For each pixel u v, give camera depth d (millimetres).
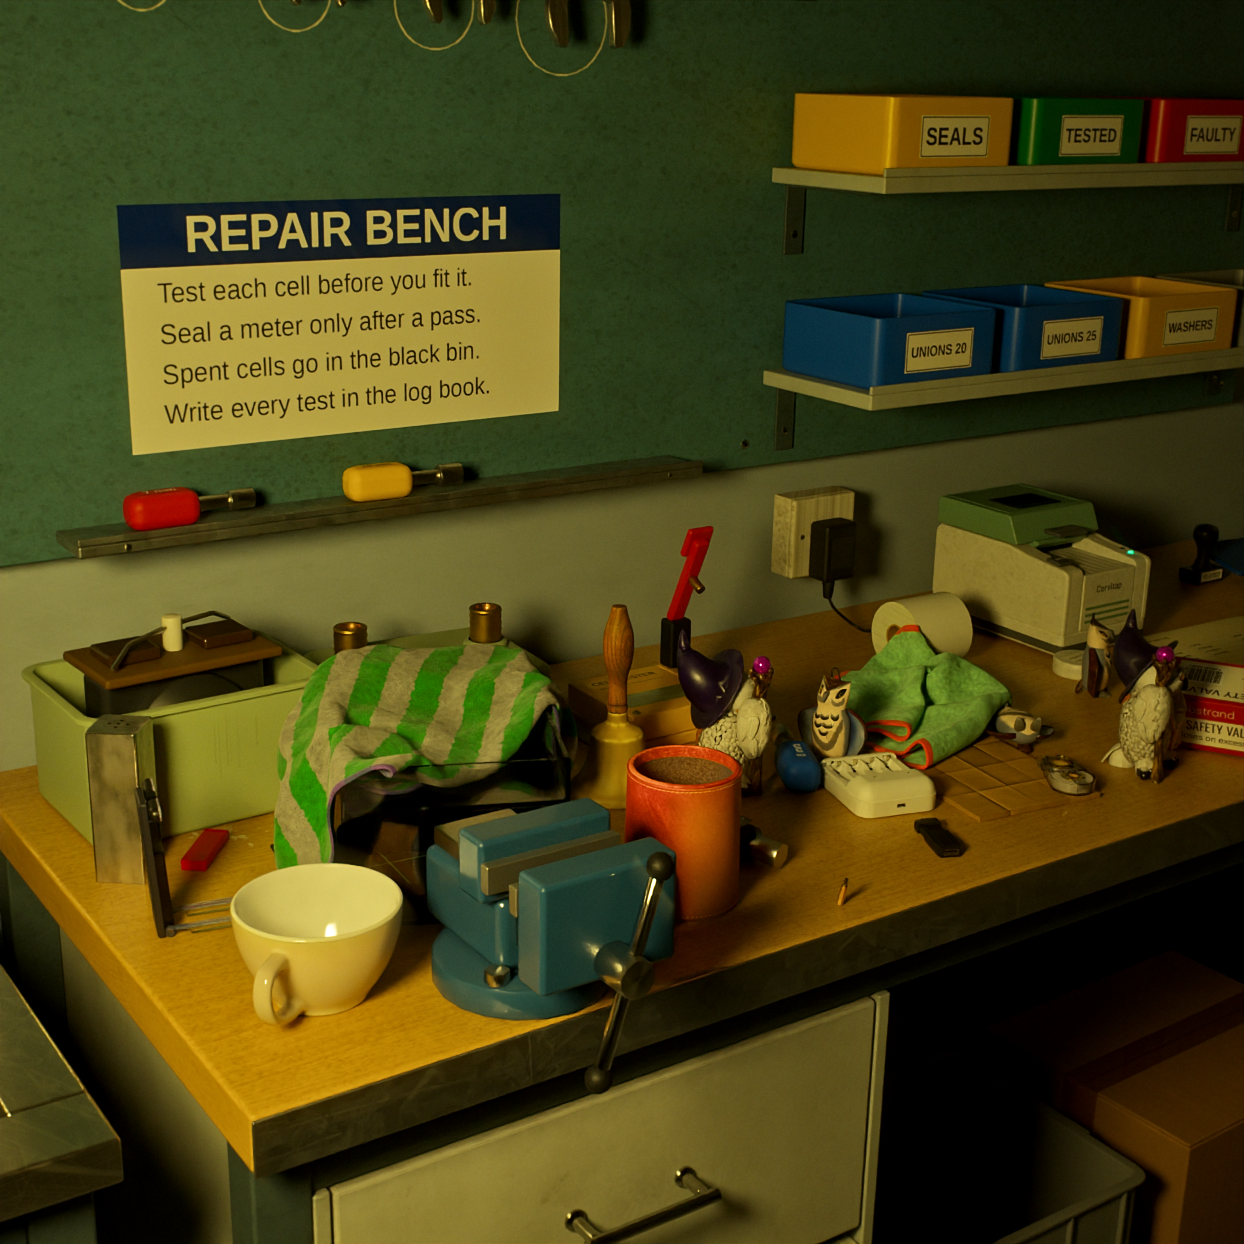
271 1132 1024
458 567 1723
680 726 1580
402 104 1524
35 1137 1029
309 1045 1092
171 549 1551
